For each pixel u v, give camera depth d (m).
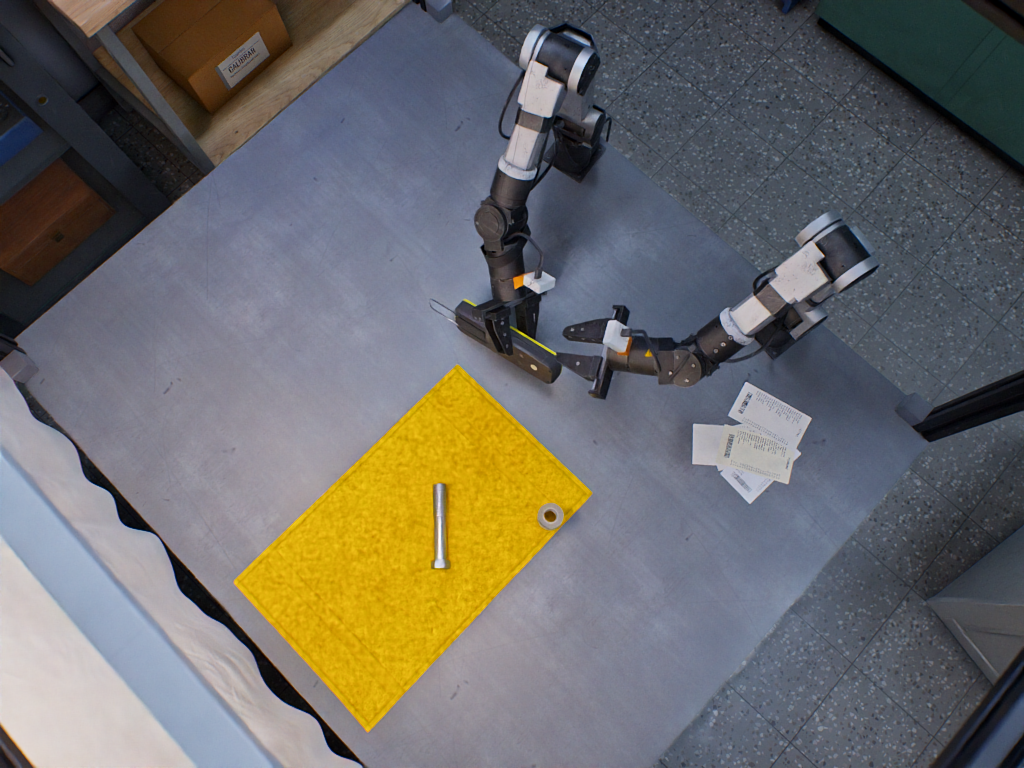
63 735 0.726
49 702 0.744
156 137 2.371
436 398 1.391
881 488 1.352
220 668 1.141
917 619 2.021
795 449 1.368
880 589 2.039
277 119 1.533
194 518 1.345
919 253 2.267
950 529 2.076
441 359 1.412
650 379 1.401
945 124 2.369
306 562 1.323
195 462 1.369
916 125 2.368
